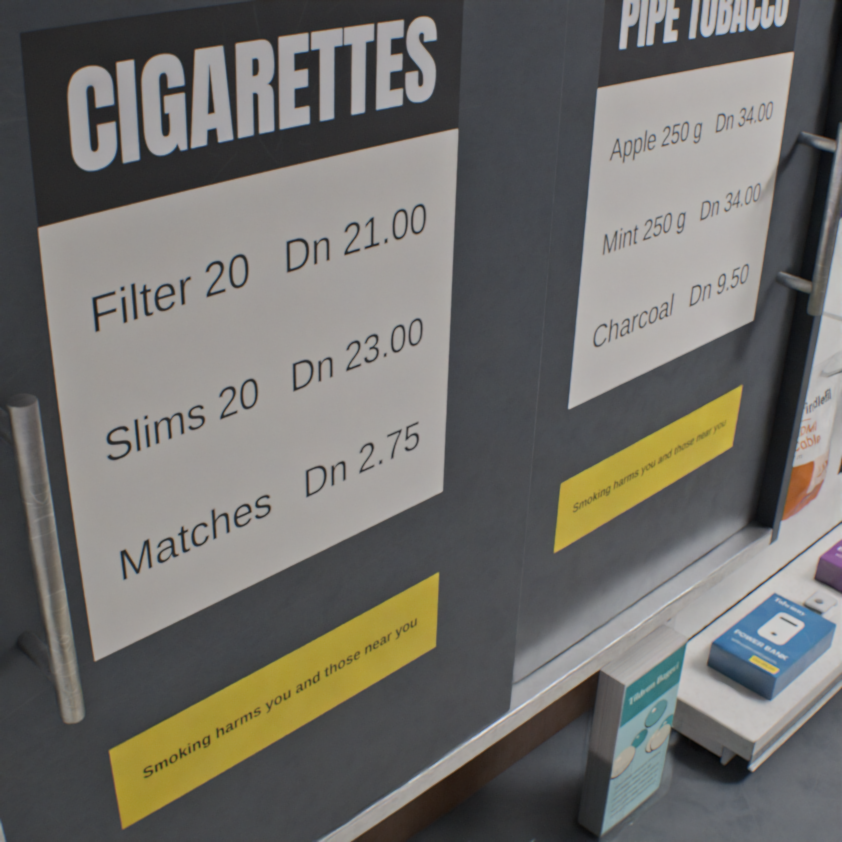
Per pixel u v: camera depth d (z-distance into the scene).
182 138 0.499
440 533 0.738
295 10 0.515
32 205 0.461
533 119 0.658
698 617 1.407
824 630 1.373
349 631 0.708
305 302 0.586
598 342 0.819
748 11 0.805
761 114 0.866
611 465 0.892
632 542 0.964
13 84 0.435
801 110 0.909
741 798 1.262
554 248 0.745
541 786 1.273
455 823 1.222
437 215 0.630
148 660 0.598
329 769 0.747
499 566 0.800
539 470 0.825
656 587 1.030
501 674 0.856
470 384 0.705
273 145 0.536
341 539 0.672
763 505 1.118
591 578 0.936
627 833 1.216
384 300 0.626
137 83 0.473
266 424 0.597
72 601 0.549
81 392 0.510
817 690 1.346
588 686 1.361
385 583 0.717
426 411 0.684
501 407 0.735
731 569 1.081
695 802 1.256
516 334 0.719
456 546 0.756
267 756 0.697
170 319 0.530
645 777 1.228
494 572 0.799
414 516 0.713
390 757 0.792
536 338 0.735
